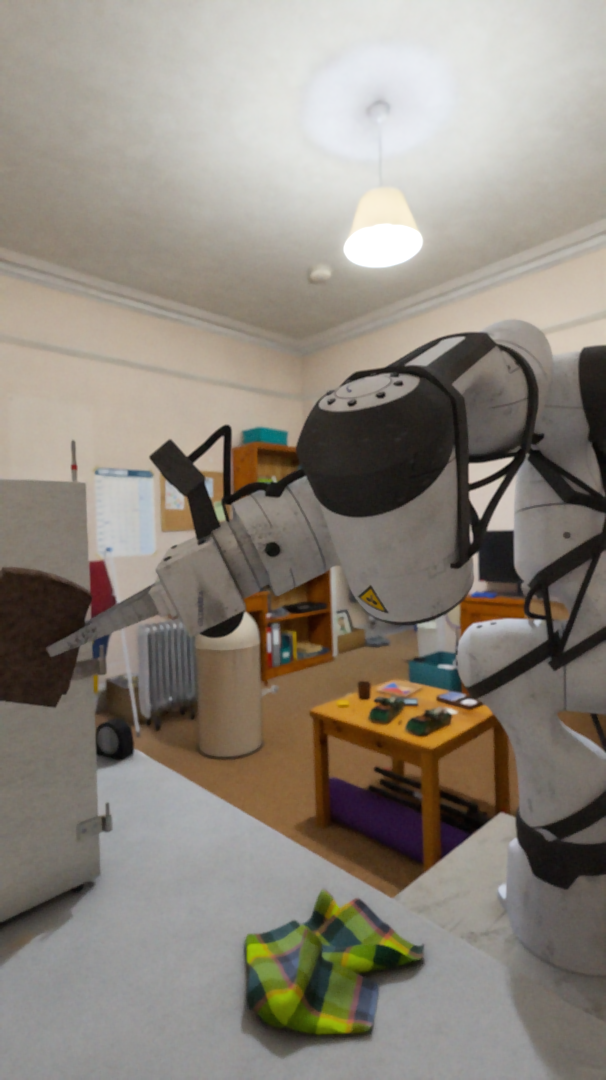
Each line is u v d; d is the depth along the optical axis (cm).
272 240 300.0
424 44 180.7
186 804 81.8
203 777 249.5
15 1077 41.2
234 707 269.3
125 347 365.9
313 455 32.0
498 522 354.4
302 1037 43.7
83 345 345.8
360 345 433.6
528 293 335.5
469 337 43.1
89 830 63.1
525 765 65.3
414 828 182.0
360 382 32.9
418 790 230.9
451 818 202.6
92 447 349.1
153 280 343.0
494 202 271.0
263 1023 45.1
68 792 61.7
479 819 196.8
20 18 167.3
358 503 31.8
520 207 276.0
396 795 221.6
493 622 68.9
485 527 38.5
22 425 319.8
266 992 45.9
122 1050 43.1
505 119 215.5
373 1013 45.5
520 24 174.6
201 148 226.4
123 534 363.1
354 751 273.2
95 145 222.8
